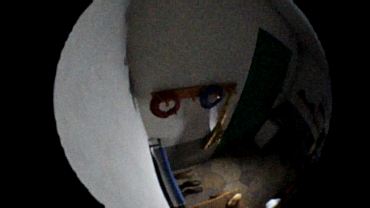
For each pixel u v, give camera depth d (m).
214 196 1.039
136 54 0.441
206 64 0.621
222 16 0.460
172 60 0.534
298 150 1.148
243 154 1.880
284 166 1.387
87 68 0.094
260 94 1.079
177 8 0.371
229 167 1.662
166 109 0.712
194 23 0.449
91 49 0.095
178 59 0.542
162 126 0.794
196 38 0.504
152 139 0.845
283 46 0.774
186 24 0.441
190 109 0.794
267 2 0.389
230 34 0.547
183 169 1.606
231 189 1.275
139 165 0.312
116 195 0.062
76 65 0.056
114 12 0.139
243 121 1.292
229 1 0.397
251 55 0.700
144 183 0.261
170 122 0.799
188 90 0.660
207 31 0.497
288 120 1.971
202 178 1.488
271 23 0.553
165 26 0.413
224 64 0.666
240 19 0.493
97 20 0.072
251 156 1.824
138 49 0.431
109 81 0.207
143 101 0.610
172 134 0.897
